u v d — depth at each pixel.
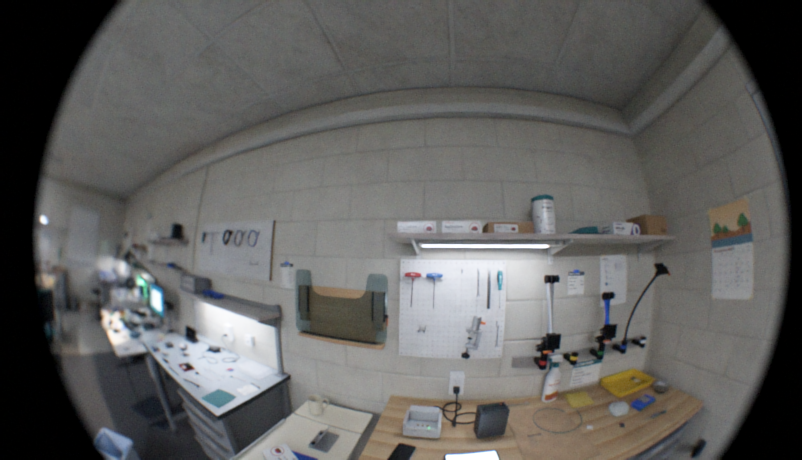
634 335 0.814
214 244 1.300
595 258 0.933
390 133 1.192
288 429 0.696
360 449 0.972
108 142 0.660
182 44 0.439
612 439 0.381
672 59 0.337
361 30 0.759
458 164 1.107
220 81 0.853
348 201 1.174
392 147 1.177
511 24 0.661
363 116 1.182
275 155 1.319
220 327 1.238
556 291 0.949
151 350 0.677
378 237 1.121
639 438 0.299
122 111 0.518
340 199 1.183
